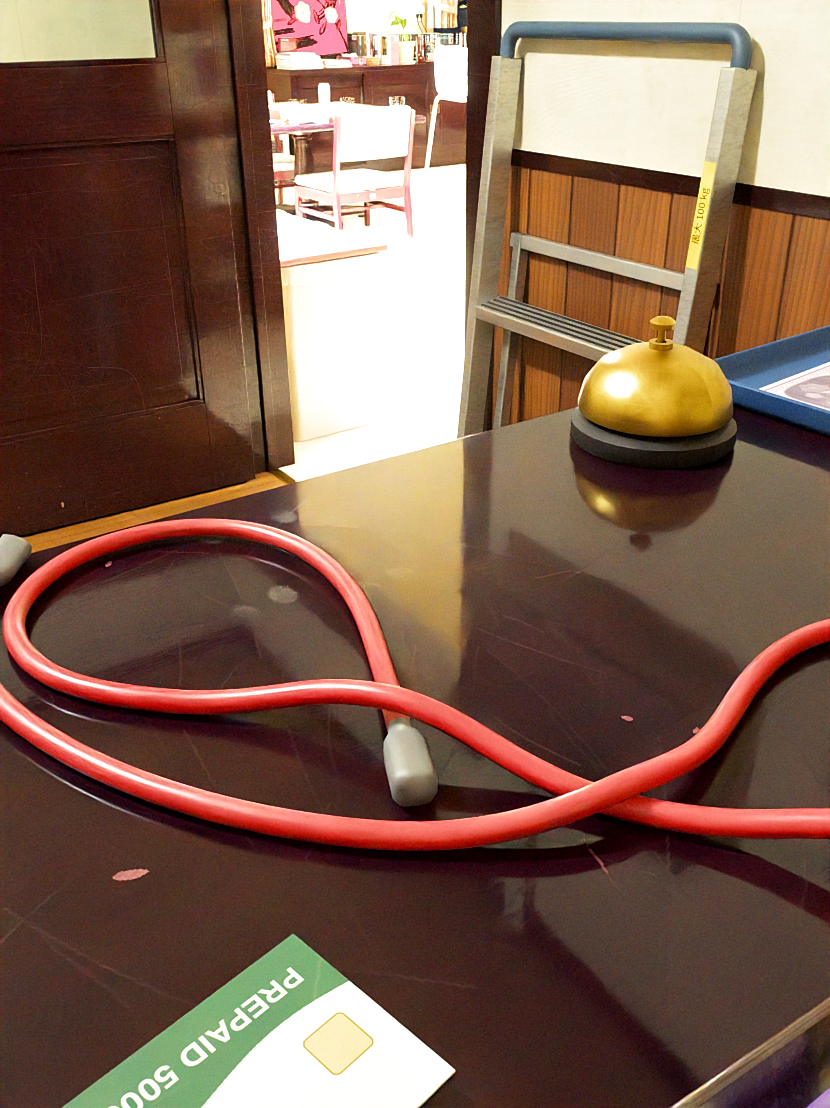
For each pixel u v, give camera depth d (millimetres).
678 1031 229
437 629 378
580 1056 224
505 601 395
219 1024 231
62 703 340
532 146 1510
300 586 407
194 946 251
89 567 423
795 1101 209
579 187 1454
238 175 2411
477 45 1532
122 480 2509
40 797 300
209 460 2614
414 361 3616
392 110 5116
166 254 2357
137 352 2411
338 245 2825
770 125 1175
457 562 423
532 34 1406
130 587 408
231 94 2330
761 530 446
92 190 2217
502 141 1505
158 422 2499
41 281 2234
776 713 332
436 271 4837
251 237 2476
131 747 319
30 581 397
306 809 294
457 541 440
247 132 2372
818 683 346
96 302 2315
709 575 412
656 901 263
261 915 260
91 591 405
